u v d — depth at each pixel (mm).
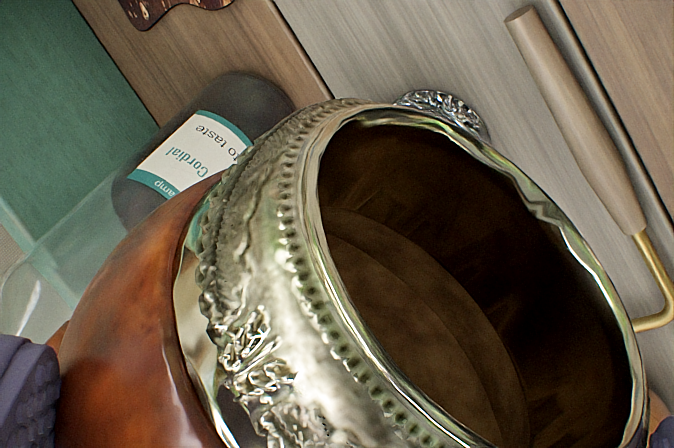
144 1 608
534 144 545
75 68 626
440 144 167
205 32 603
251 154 143
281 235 129
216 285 132
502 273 179
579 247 170
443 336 198
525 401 175
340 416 122
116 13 626
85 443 142
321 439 123
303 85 593
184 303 139
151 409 134
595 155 509
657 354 592
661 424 151
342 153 159
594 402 160
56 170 601
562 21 496
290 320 124
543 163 550
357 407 121
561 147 539
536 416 171
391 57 554
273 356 125
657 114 502
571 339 170
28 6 609
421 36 537
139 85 654
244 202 135
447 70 542
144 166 532
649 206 535
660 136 508
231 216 135
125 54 644
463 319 191
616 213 525
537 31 488
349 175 168
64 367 154
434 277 190
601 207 549
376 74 565
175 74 634
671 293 545
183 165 536
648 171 524
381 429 121
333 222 186
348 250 196
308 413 123
